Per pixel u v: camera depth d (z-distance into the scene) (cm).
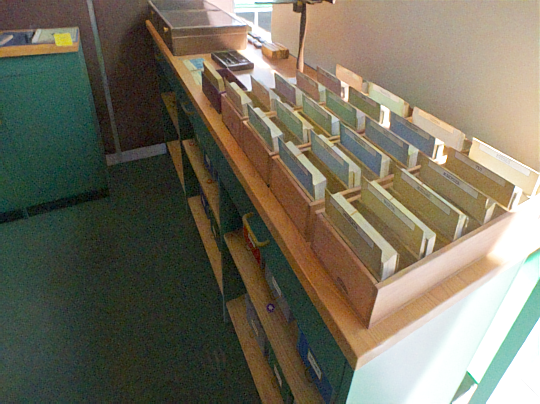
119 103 221.1
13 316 140.9
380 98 93.8
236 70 136.5
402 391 69.2
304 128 73.6
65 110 172.0
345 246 49.6
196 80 124.7
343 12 128.0
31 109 164.4
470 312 69.5
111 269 163.2
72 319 141.3
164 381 123.8
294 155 60.7
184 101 143.9
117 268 163.9
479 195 54.5
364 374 53.6
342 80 108.5
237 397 120.9
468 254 55.4
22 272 158.9
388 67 111.1
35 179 178.8
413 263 49.5
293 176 63.6
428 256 48.9
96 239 178.4
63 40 159.6
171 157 247.9
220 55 149.7
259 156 75.1
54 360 127.6
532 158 75.3
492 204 54.9
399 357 58.8
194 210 183.0
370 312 46.1
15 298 147.7
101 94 213.3
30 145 170.8
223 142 88.6
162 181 223.3
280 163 67.7
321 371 76.7
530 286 136.1
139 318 143.4
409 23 100.5
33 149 172.3
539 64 71.1
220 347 135.2
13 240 174.6
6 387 119.3
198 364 129.4
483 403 99.4
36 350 130.2
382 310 47.1
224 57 145.7
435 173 61.9
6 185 173.4
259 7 286.2
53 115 170.3
